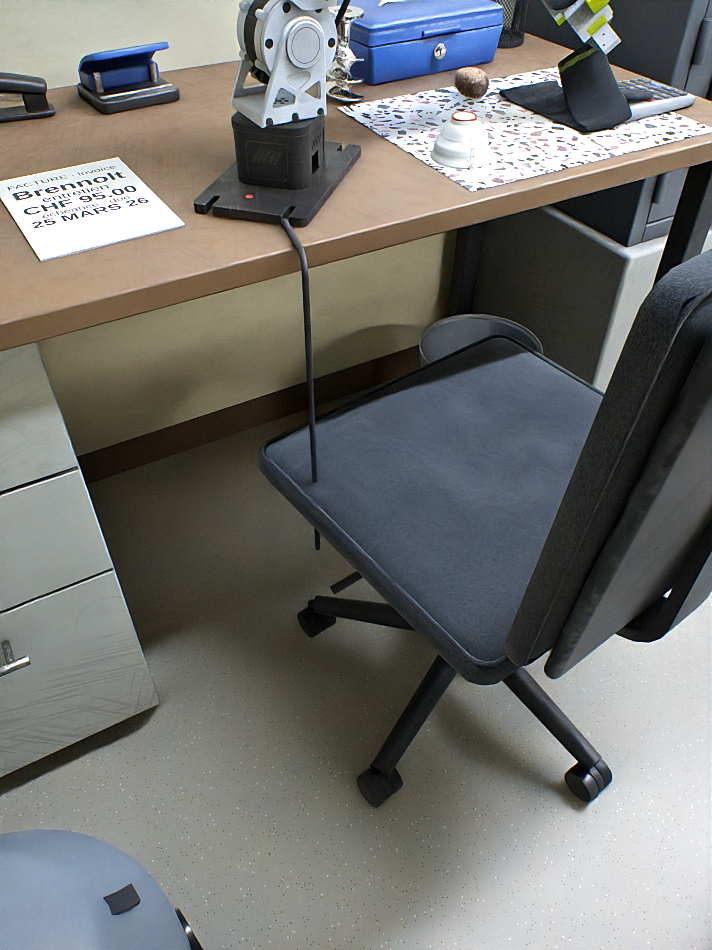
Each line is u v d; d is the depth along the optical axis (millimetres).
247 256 737
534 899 1009
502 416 1025
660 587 734
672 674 1257
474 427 1003
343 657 1278
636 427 488
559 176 880
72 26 1072
